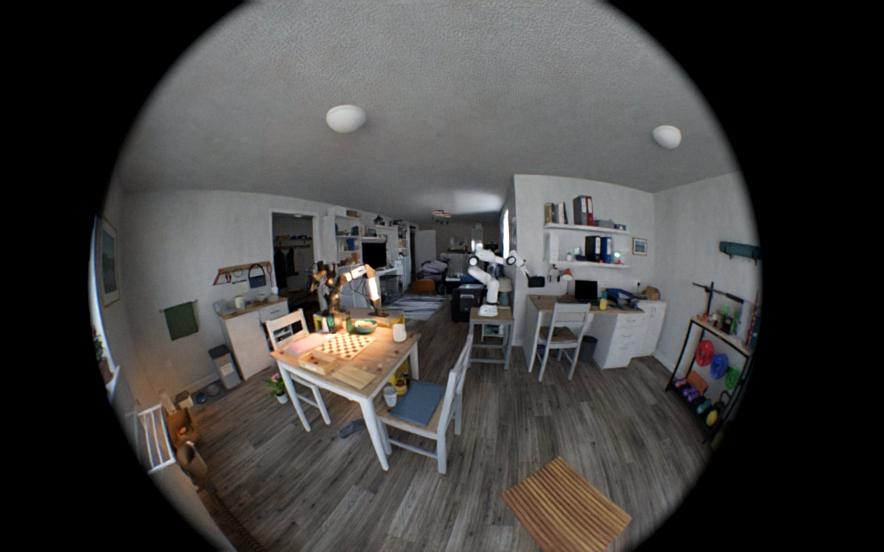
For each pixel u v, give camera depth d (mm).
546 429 1106
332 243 3267
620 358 1494
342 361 1000
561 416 1189
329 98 740
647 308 1433
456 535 456
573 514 364
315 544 286
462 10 226
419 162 1903
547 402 1393
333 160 1615
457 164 1959
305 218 4347
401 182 2564
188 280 1144
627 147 826
